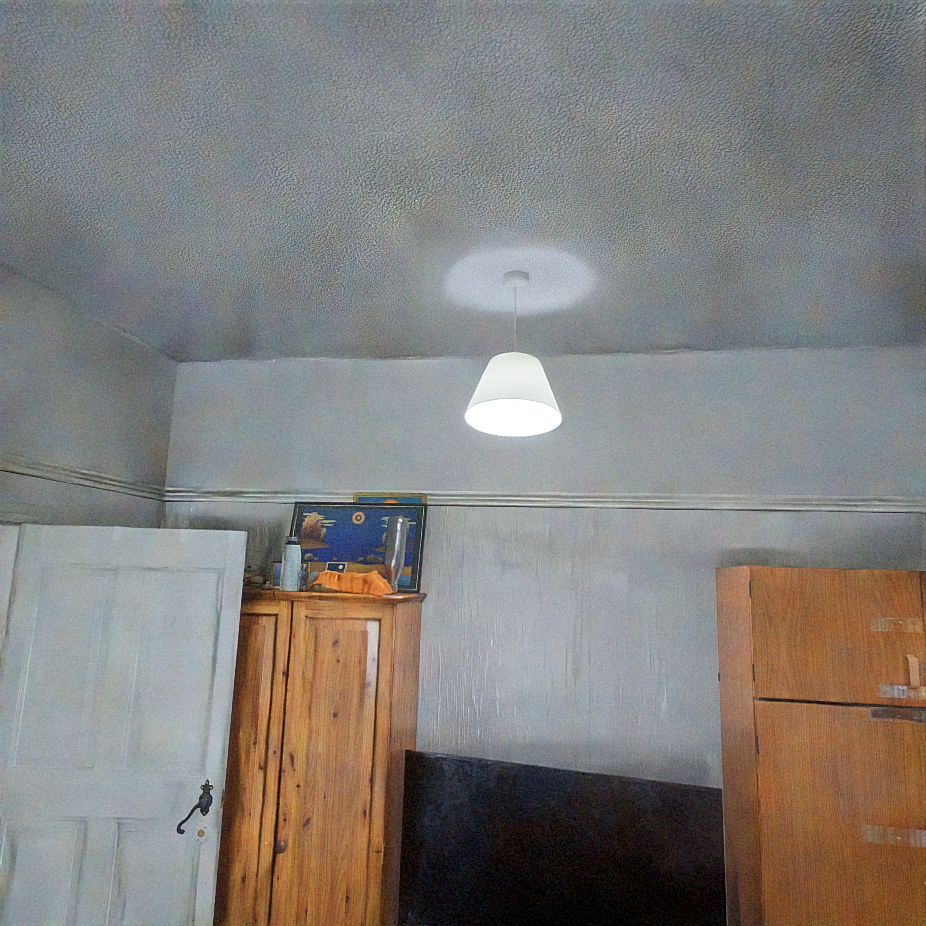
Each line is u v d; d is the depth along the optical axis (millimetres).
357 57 1272
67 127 1506
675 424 2783
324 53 1265
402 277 2216
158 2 1163
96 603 2253
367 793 2269
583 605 2712
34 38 1252
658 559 2698
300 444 3036
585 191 1689
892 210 1729
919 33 1175
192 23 1205
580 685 2659
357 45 1243
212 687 2216
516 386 1971
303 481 3002
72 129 1512
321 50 1258
